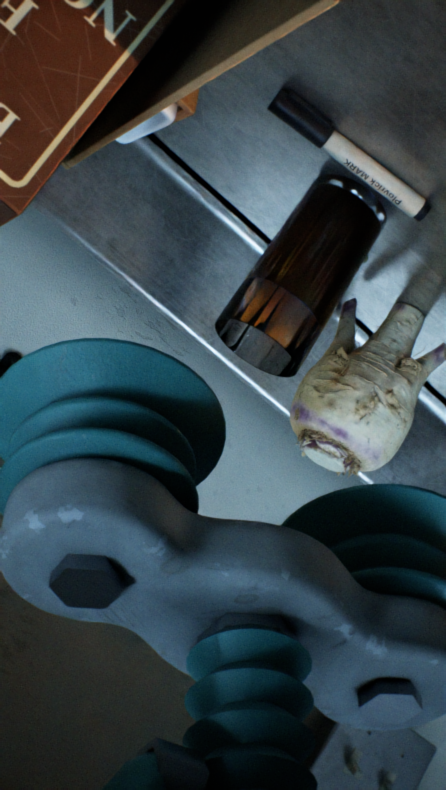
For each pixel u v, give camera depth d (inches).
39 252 35.19
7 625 34.02
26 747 34.05
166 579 5.14
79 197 34.17
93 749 35.06
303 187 32.23
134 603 5.27
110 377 5.41
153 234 35.26
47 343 35.15
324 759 37.38
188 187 35.85
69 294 35.59
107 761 35.25
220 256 36.33
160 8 20.35
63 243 35.59
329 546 6.22
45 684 34.47
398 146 27.86
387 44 24.69
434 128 26.39
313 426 32.56
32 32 19.11
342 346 33.15
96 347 5.39
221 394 37.91
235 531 5.31
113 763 35.34
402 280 33.68
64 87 19.37
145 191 35.22
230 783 4.67
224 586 5.17
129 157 35.03
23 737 34.03
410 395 33.06
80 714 34.93
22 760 33.97
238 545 5.24
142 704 35.93
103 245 34.45
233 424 38.06
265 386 36.83
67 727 34.71
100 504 4.87
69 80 19.42
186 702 5.19
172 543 5.04
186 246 35.78
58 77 19.32
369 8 23.97
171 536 5.05
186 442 5.48
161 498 5.11
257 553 5.22
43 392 5.48
